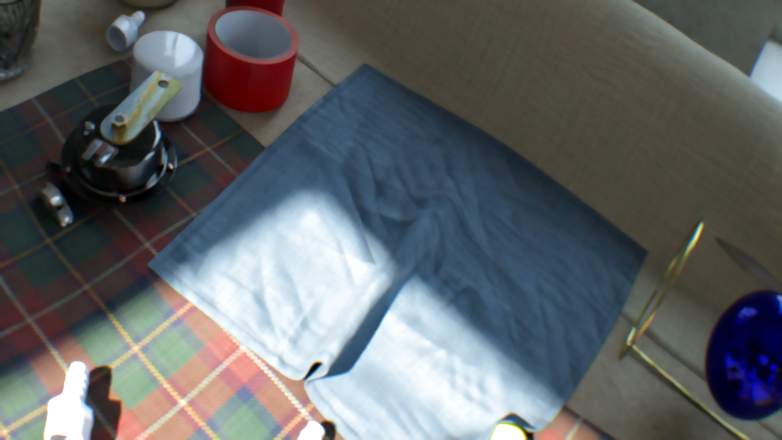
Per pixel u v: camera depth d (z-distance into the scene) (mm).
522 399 476
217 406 418
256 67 656
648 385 509
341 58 803
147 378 420
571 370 509
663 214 652
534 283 582
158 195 532
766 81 899
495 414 461
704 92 641
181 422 401
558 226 650
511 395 477
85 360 416
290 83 709
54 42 686
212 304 483
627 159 681
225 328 469
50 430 344
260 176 608
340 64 793
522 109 744
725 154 615
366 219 599
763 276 589
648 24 697
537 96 737
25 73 634
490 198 662
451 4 800
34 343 412
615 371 517
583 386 499
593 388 499
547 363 511
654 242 643
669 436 467
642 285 607
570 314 560
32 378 391
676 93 652
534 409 468
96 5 762
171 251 512
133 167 515
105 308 454
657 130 660
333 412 436
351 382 459
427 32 818
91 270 477
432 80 793
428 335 509
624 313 573
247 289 503
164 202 553
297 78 750
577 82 710
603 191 682
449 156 701
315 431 400
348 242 570
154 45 633
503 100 756
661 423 477
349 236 576
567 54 717
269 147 643
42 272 461
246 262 524
